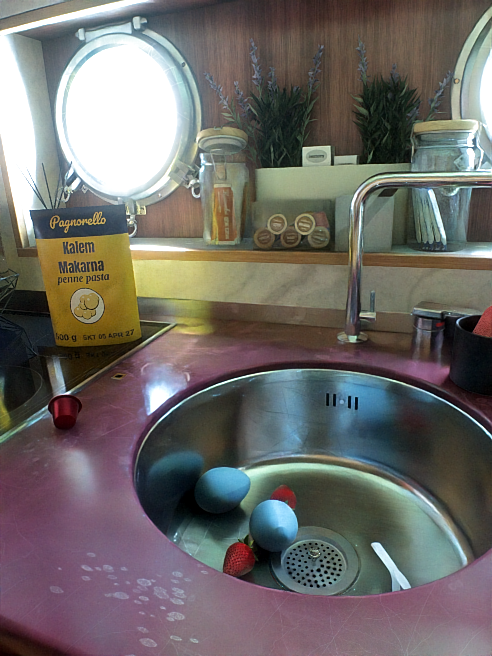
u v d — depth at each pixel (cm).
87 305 69.7
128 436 47.2
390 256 69.5
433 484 58.0
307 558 53.3
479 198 75.9
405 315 71.6
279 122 78.6
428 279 68.9
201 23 81.6
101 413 52.0
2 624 26.9
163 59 82.8
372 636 25.4
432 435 56.7
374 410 62.9
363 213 63.9
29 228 96.3
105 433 47.9
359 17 72.7
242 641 25.6
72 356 68.2
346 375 63.2
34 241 98.0
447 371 58.6
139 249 85.0
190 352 68.8
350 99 77.6
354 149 80.2
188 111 85.0
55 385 58.7
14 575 30.5
